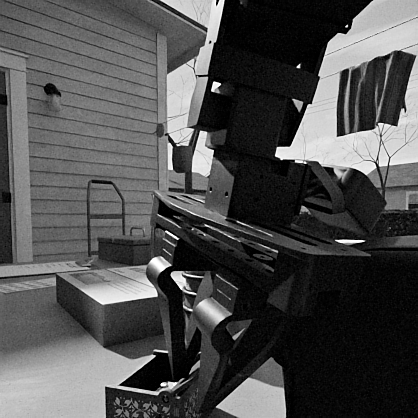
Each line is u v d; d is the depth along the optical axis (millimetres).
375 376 163
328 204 218
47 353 370
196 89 186
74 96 2950
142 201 3402
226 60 157
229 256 159
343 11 137
